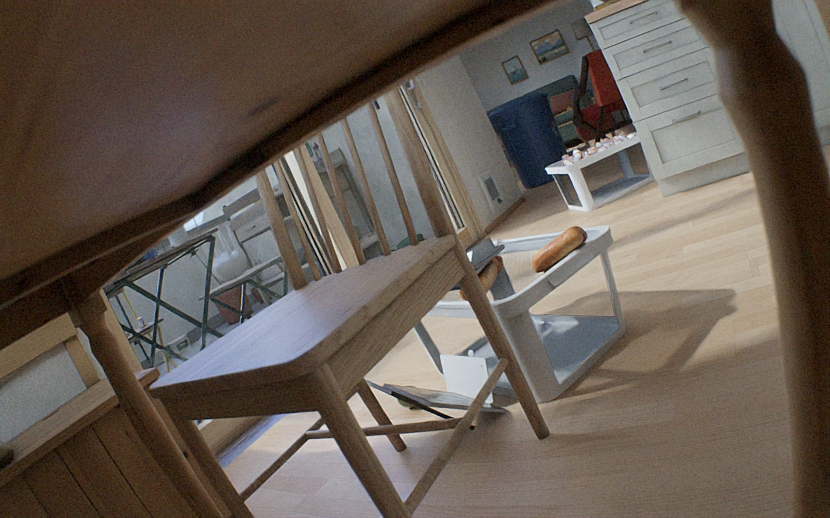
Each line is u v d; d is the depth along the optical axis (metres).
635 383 0.982
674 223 1.784
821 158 0.195
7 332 0.619
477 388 1.208
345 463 1.225
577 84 6.564
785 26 1.520
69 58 0.104
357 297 0.685
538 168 4.202
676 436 0.760
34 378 1.087
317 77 0.274
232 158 0.388
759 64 0.190
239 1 0.134
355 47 0.248
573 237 1.085
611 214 2.343
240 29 0.155
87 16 0.092
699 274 1.287
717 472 0.626
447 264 0.830
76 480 0.770
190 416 0.737
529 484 0.847
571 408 1.020
